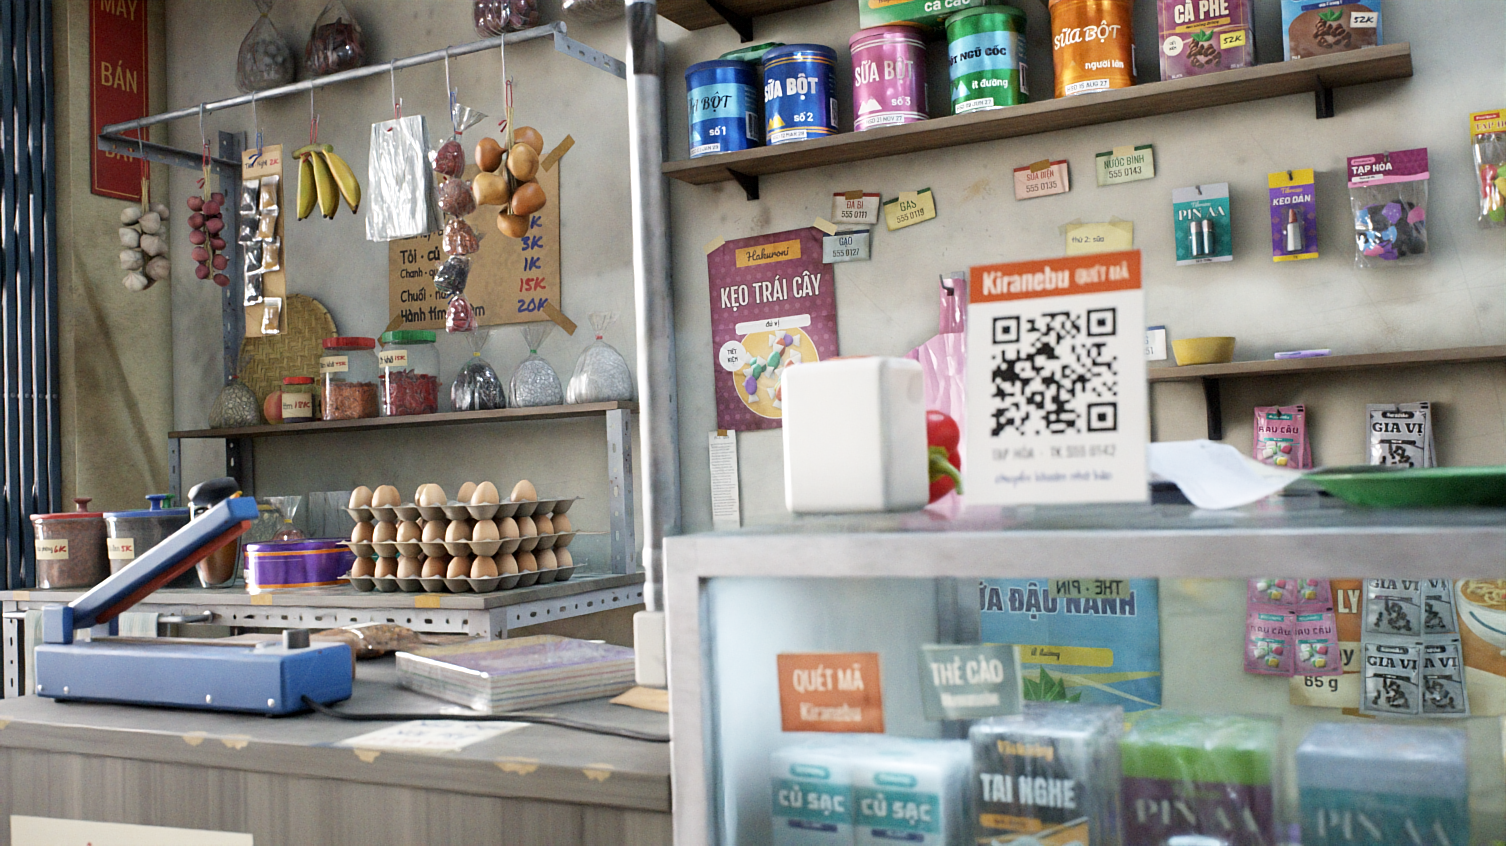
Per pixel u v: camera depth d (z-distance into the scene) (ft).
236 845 3.456
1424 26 6.338
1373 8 6.165
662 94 8.230
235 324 9.948
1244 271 6.693
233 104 8.482
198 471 10.156
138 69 10.179
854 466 3.027
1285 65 6.220
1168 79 6.549
